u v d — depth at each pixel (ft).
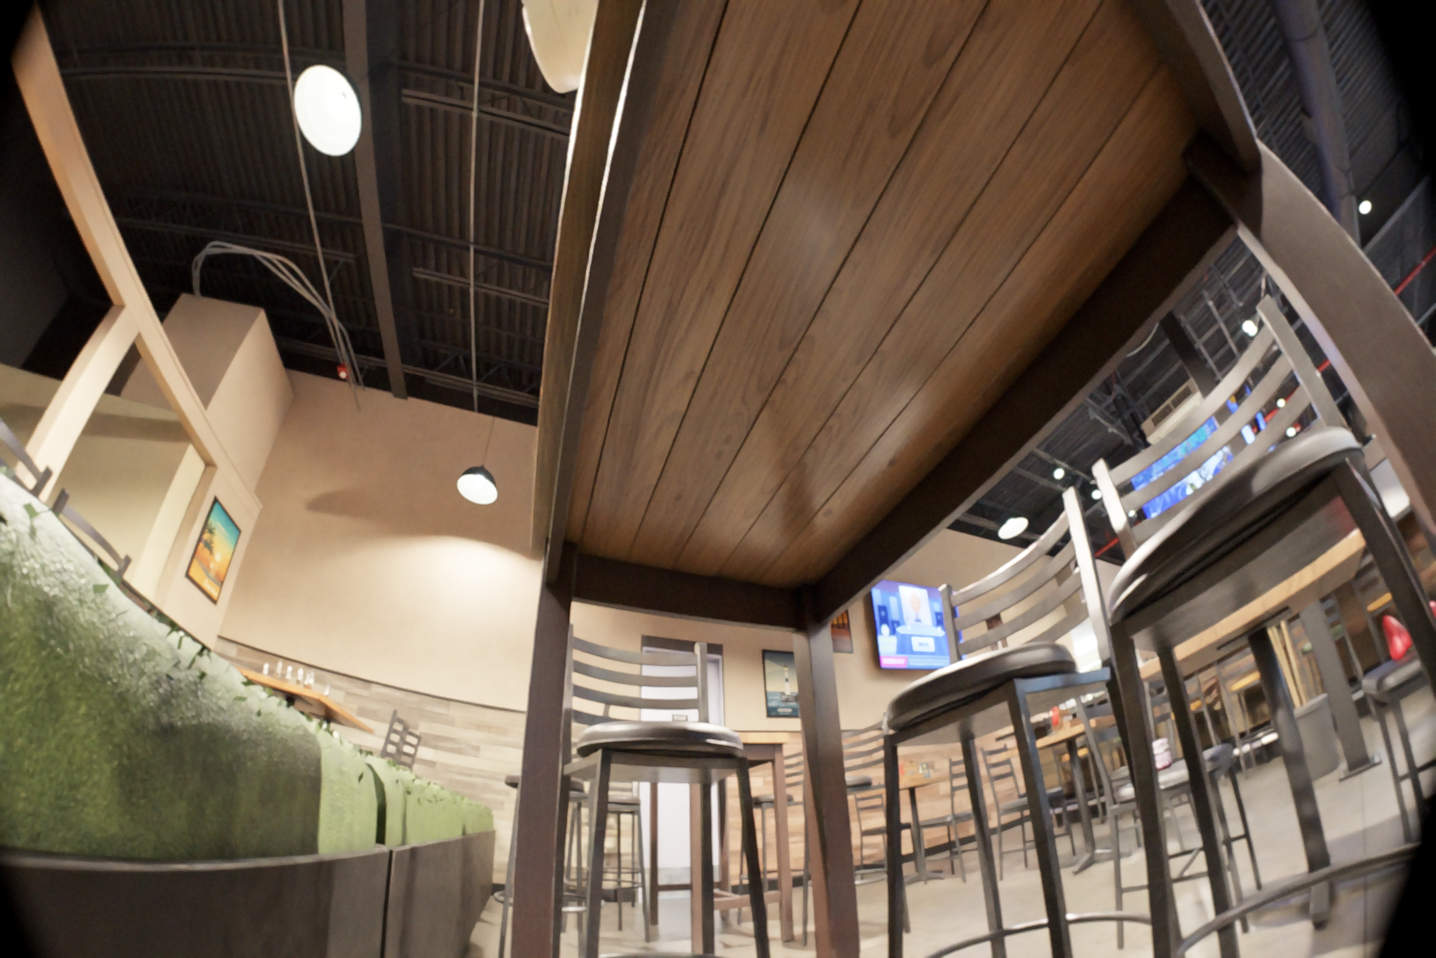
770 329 1.746
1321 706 4.295
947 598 3.966
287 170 11.423
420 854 3.045
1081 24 0.876
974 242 1.440
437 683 13.265
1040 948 4.156
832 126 1.196
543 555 2.753
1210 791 1.569
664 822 14.346
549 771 2.230
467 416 17.830
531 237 14.789
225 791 0.898
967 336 1.751
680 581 3.149
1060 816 13.818
